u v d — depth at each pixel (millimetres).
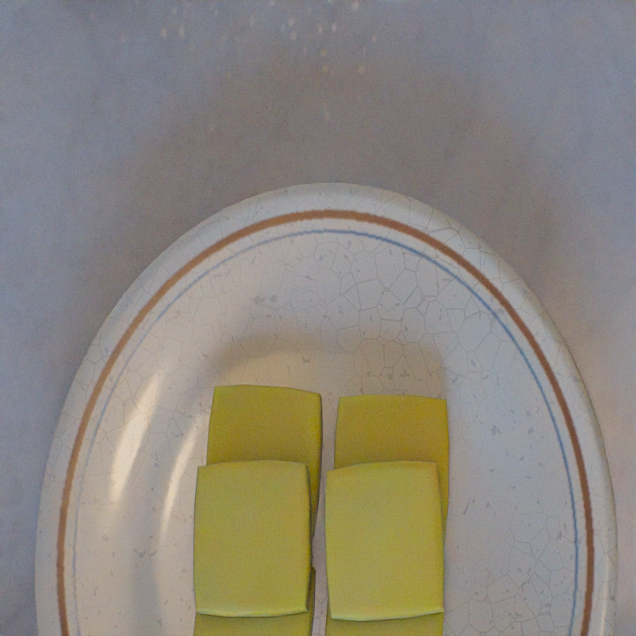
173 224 448
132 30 461
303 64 454
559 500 409
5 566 433
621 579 417
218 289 429
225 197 448
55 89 459
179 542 422
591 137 442
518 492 413
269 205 431
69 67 460
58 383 442
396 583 400
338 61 453
